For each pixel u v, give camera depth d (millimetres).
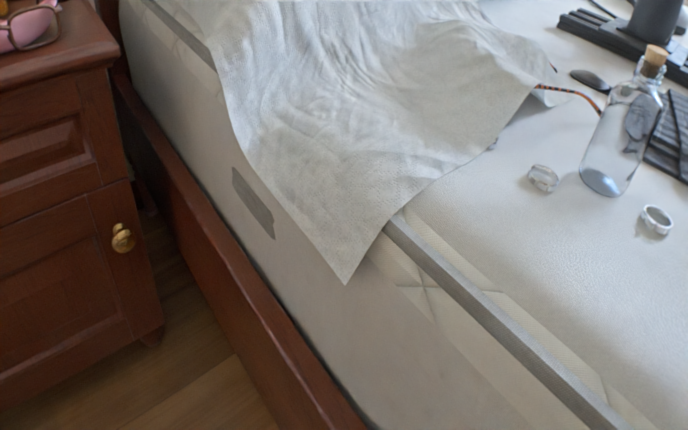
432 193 266
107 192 505
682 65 500
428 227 253
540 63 435
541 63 436
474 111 327
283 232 379
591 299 203
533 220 251
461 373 232
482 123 318
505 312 209
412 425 286
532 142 333
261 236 431
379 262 274
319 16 361
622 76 477
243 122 328
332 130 320
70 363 581
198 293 845
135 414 646
